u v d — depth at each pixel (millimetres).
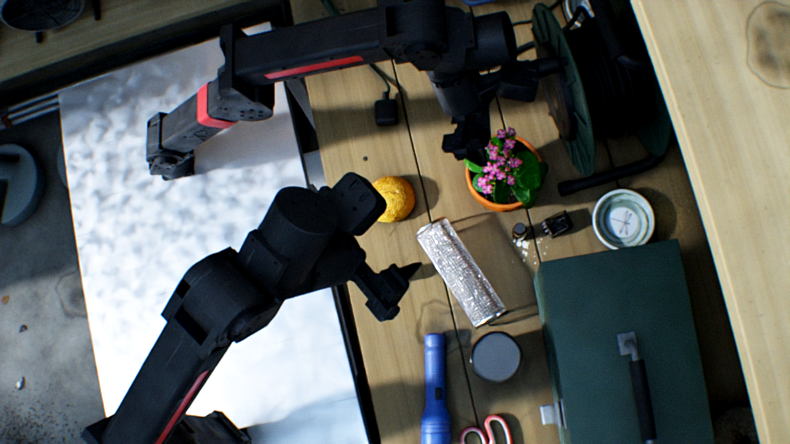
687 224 1225
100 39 1696
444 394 1199
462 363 1230
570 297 1062
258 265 734
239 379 1261
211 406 1258
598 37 1055
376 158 1309
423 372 1235
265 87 1018
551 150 1275
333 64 941
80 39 1703
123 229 1334
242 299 700
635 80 1053
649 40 594
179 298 711
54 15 1622
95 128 1378
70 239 2302
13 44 1728
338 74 1346
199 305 702
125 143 1365
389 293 817
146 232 1328
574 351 1048
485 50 925
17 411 2224
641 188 1245
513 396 1211
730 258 548
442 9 896
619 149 1262
